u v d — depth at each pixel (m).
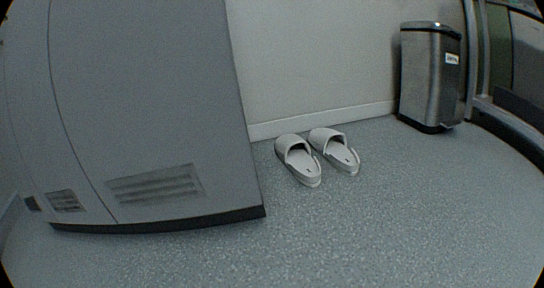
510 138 0.367
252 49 0.582
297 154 0.559
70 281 0.148
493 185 0.251
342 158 0.504
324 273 0.249
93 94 0.157
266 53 0.597
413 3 0.565
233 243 0.330
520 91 0.316
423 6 0.574
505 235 0.119
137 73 0.167
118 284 0.208
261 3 0.512
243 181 0.260
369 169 0.472
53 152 0.159
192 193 0.248
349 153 0.521
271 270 0.270
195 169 0.236
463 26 0.648
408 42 0.532
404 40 0.549
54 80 0.120
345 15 0.574
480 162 0.350
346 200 0.391
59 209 0.199
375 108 0.771
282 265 0.277
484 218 0.198
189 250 0.315
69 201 0.203
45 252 0.169
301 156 0.545
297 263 0.276
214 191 0.258
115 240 0.317
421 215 0.294
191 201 0.258
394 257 0.237
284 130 0.727
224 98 0.205
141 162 0.214
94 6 0.104
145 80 0.173
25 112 0.100
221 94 0.202
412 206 0.323
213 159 0.235
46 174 0.165
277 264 0.280
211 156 0.233
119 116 0.181
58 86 0.127
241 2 0.498
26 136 0.116
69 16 0.090
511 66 0.343
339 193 0.415
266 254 0.301
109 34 0.133
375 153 0.535
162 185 0.235
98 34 0.126
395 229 0.289
